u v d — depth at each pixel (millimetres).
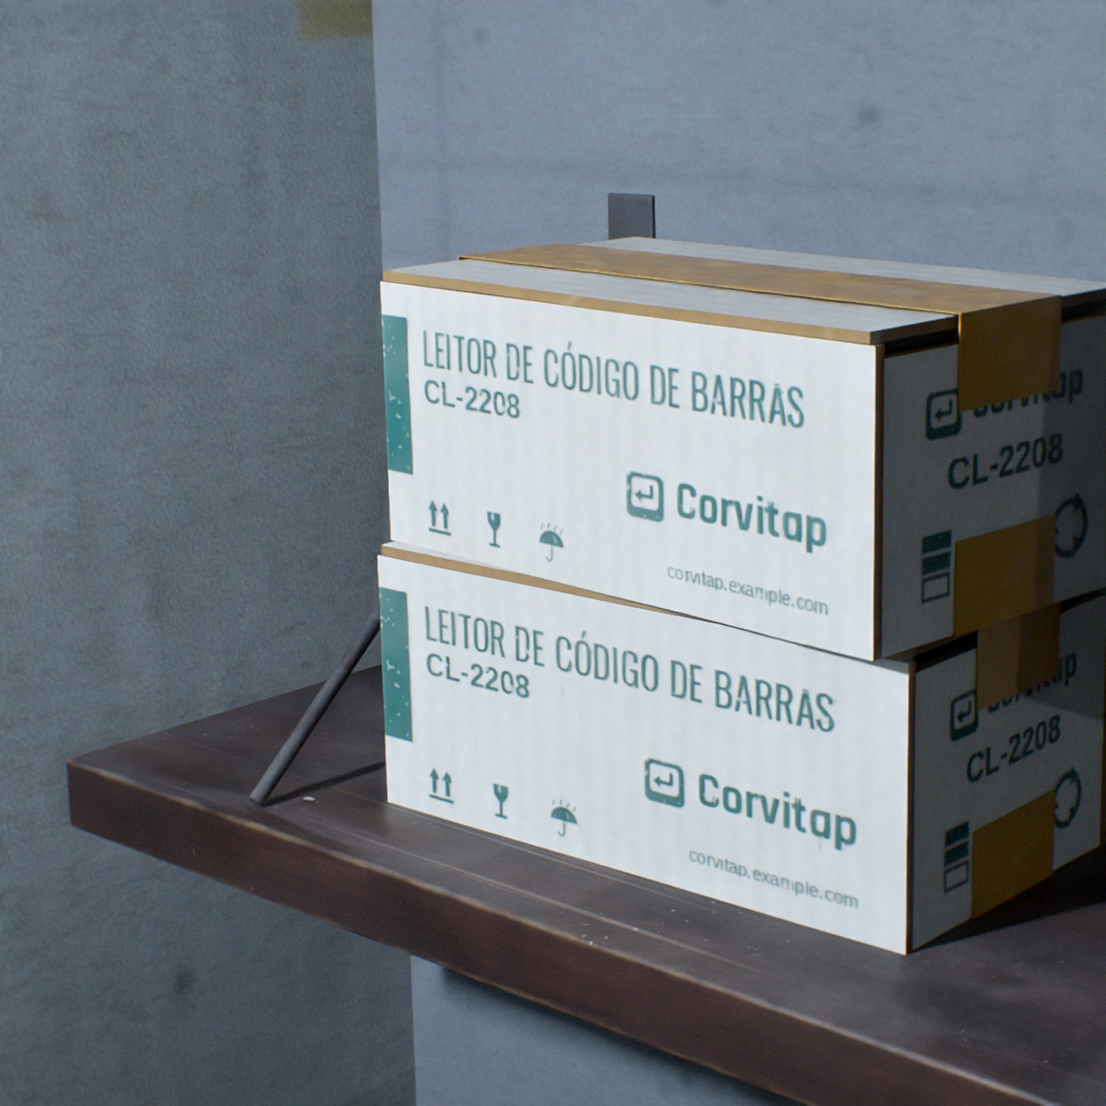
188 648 1032
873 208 891
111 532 993
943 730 732
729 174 934
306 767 915
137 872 1030
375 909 818
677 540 752
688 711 772
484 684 831
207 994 1068
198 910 1057
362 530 1094
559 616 801
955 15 852
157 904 1040
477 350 805
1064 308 770
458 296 808
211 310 1014
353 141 1057
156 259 990
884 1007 697
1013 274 785
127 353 986
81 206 959
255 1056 1095
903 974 719
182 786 897
